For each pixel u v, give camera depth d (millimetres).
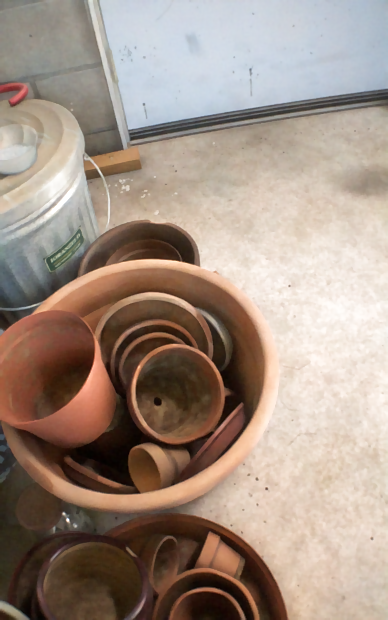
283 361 1088
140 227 1125
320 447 964
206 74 1489
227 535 838
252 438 676
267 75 1519
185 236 1078
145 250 1111
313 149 1515
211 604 720
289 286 1207
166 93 1519
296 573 831
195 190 1453
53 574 736
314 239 1291
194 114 1591
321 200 1376
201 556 791
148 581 703
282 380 1061
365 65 1531
